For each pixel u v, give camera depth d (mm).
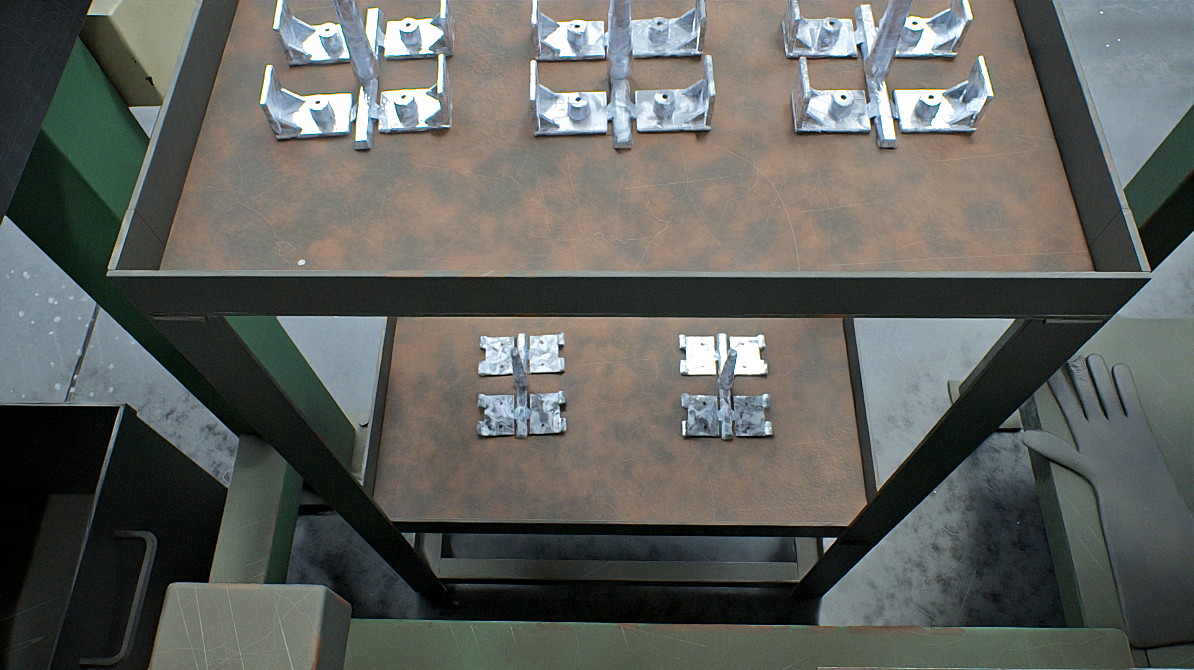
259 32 543
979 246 454
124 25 576
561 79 517
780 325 933
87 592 811
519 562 1056
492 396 901
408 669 541
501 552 1095
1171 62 1447
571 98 492
